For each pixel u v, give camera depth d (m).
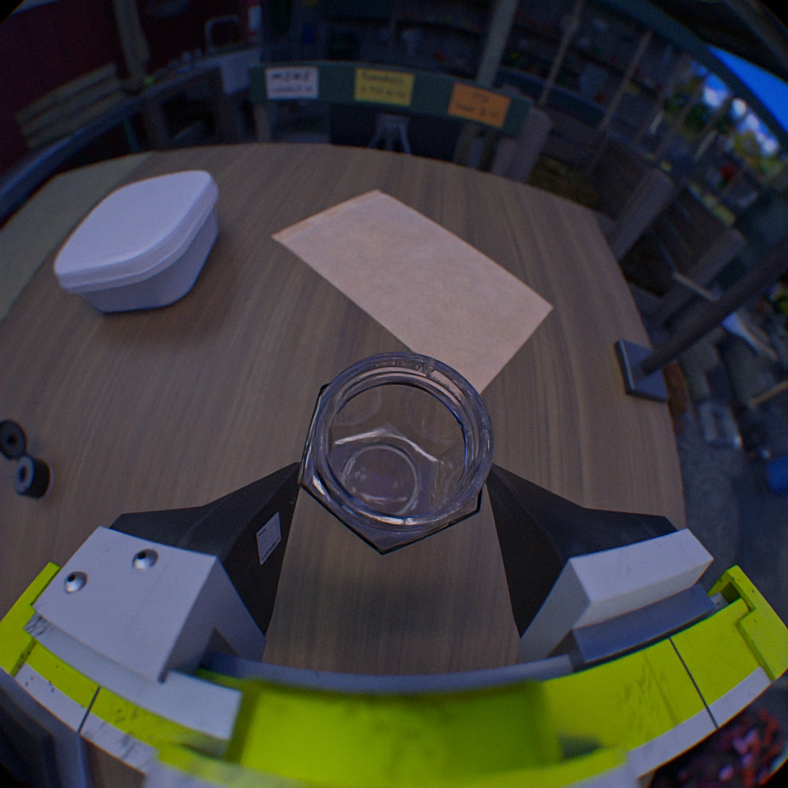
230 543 0.057
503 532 0.089
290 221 0.288
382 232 0.283
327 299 0.245
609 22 1.325
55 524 0.134
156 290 0.201
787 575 0.913
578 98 1.963
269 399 0.202
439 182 0.363
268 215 0.291
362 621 0.150
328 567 0.162
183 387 0.197
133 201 0.189
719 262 1.093
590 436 0.220
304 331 0.229
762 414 1.554
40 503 0.136
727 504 1.136
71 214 0.280
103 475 0.159
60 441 0.160
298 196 0.312
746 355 1.454
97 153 1.071
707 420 1.308
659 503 0.201
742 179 2.061
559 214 0.379
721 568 0.960
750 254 1.160
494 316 0.258
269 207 0.298
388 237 0.281
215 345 0.215
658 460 0.219
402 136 0.967
